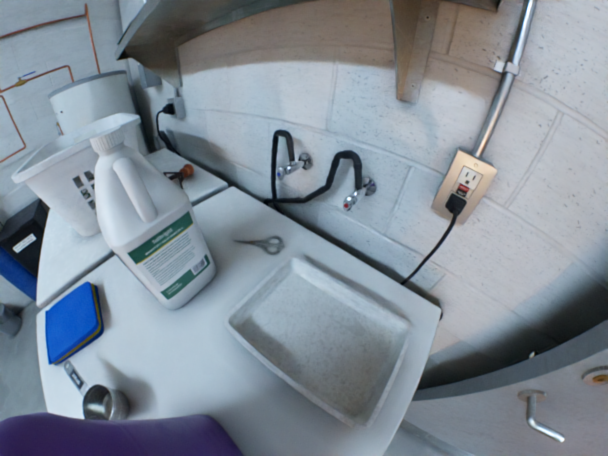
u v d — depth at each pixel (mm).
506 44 122
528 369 173
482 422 283
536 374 151
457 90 211
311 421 207
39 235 753
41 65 467
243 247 436
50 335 194
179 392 215
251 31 357
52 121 737
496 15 105
